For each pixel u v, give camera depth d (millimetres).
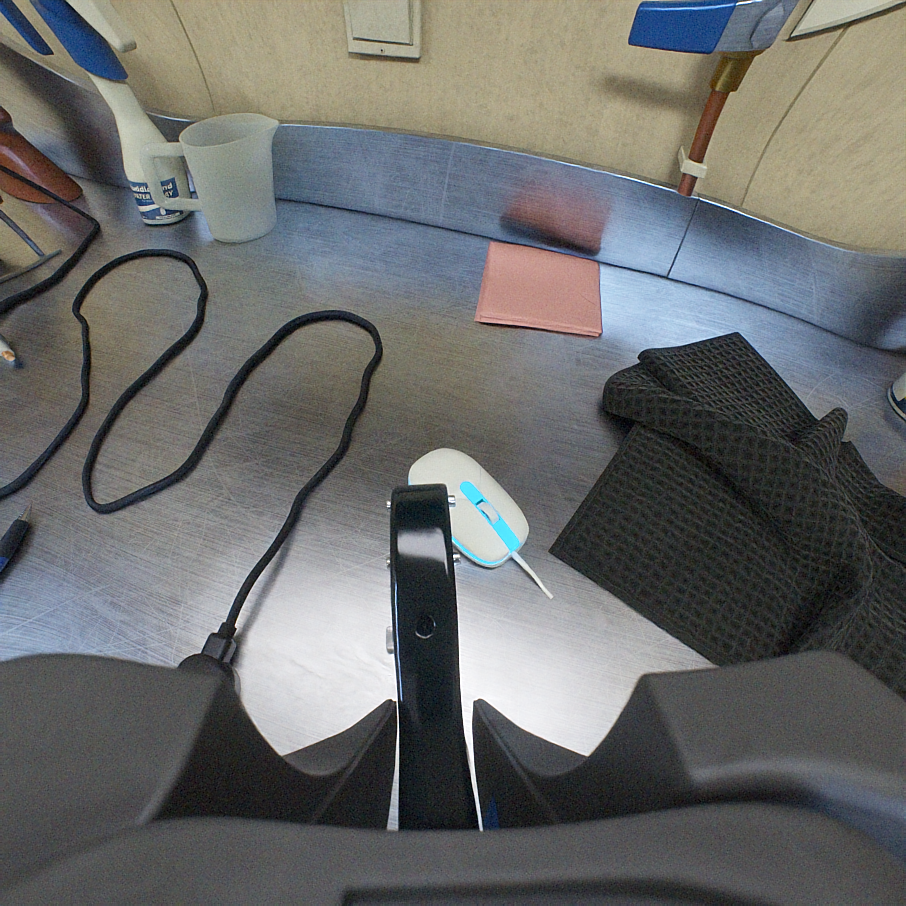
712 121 380
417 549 142
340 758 76
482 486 334
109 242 527
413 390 419
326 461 372
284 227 546
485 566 329
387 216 569
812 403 447
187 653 286
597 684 294
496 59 420
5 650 275
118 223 552
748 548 350
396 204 553
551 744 86
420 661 131
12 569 302
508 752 83
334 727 271
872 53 374
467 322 474
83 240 528
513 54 412
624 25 375
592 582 332
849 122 394
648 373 447
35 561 306
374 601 314
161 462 362
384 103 483
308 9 422
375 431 392
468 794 116
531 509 361
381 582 322
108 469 354
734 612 322
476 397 420
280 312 464
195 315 455
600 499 366
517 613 316
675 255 516
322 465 370
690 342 480
